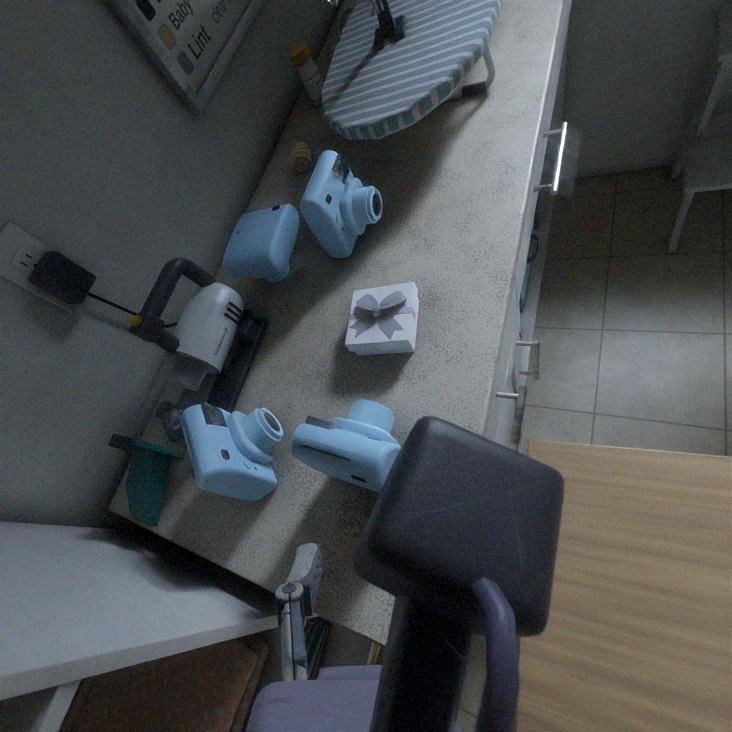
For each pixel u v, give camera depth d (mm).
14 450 521
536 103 581
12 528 491
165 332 531
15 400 516
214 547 509
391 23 609
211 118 731
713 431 1040
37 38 493
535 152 550
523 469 54
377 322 494
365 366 522
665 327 1190
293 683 104
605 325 1268
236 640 521
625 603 343
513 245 499
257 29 804
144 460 527
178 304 715
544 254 1350
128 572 460
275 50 855
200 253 744
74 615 321
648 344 1192
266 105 850
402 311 484
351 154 732
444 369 470
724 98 1169
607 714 321
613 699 323
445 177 601
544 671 348
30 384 528
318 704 97
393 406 480
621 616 341
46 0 497
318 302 610
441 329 495
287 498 492
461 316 490
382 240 605
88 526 618
